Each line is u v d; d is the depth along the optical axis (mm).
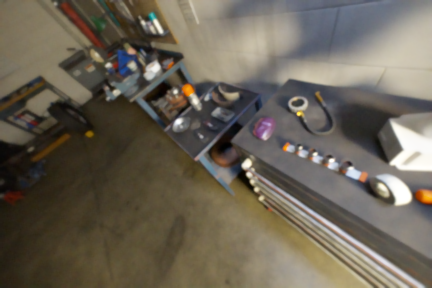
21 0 3558
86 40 4381
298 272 1119
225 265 1287
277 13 737
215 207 1589
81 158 3080
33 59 4003
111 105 4075
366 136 516
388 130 454
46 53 4078
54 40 4063
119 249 1703
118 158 2650
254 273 1197
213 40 1196
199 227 1532
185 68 1805
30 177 3066
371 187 433
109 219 1982
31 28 3795
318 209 574
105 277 1590
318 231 644
